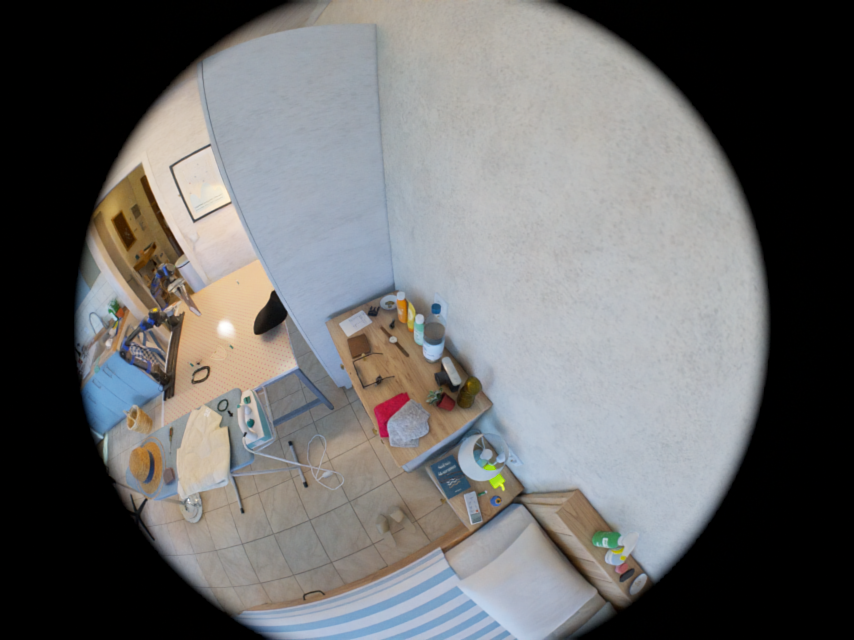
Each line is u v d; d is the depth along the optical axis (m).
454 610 0.542
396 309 1.207
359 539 1.099
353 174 0.768
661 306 0.247
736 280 0.117
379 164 0.793
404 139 0.615
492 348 0.739
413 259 0.967
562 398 0.531
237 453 0.679
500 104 0.314
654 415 0.297
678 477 0.239
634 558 0.338
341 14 0.396
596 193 0.271
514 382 0.703
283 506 1.180
